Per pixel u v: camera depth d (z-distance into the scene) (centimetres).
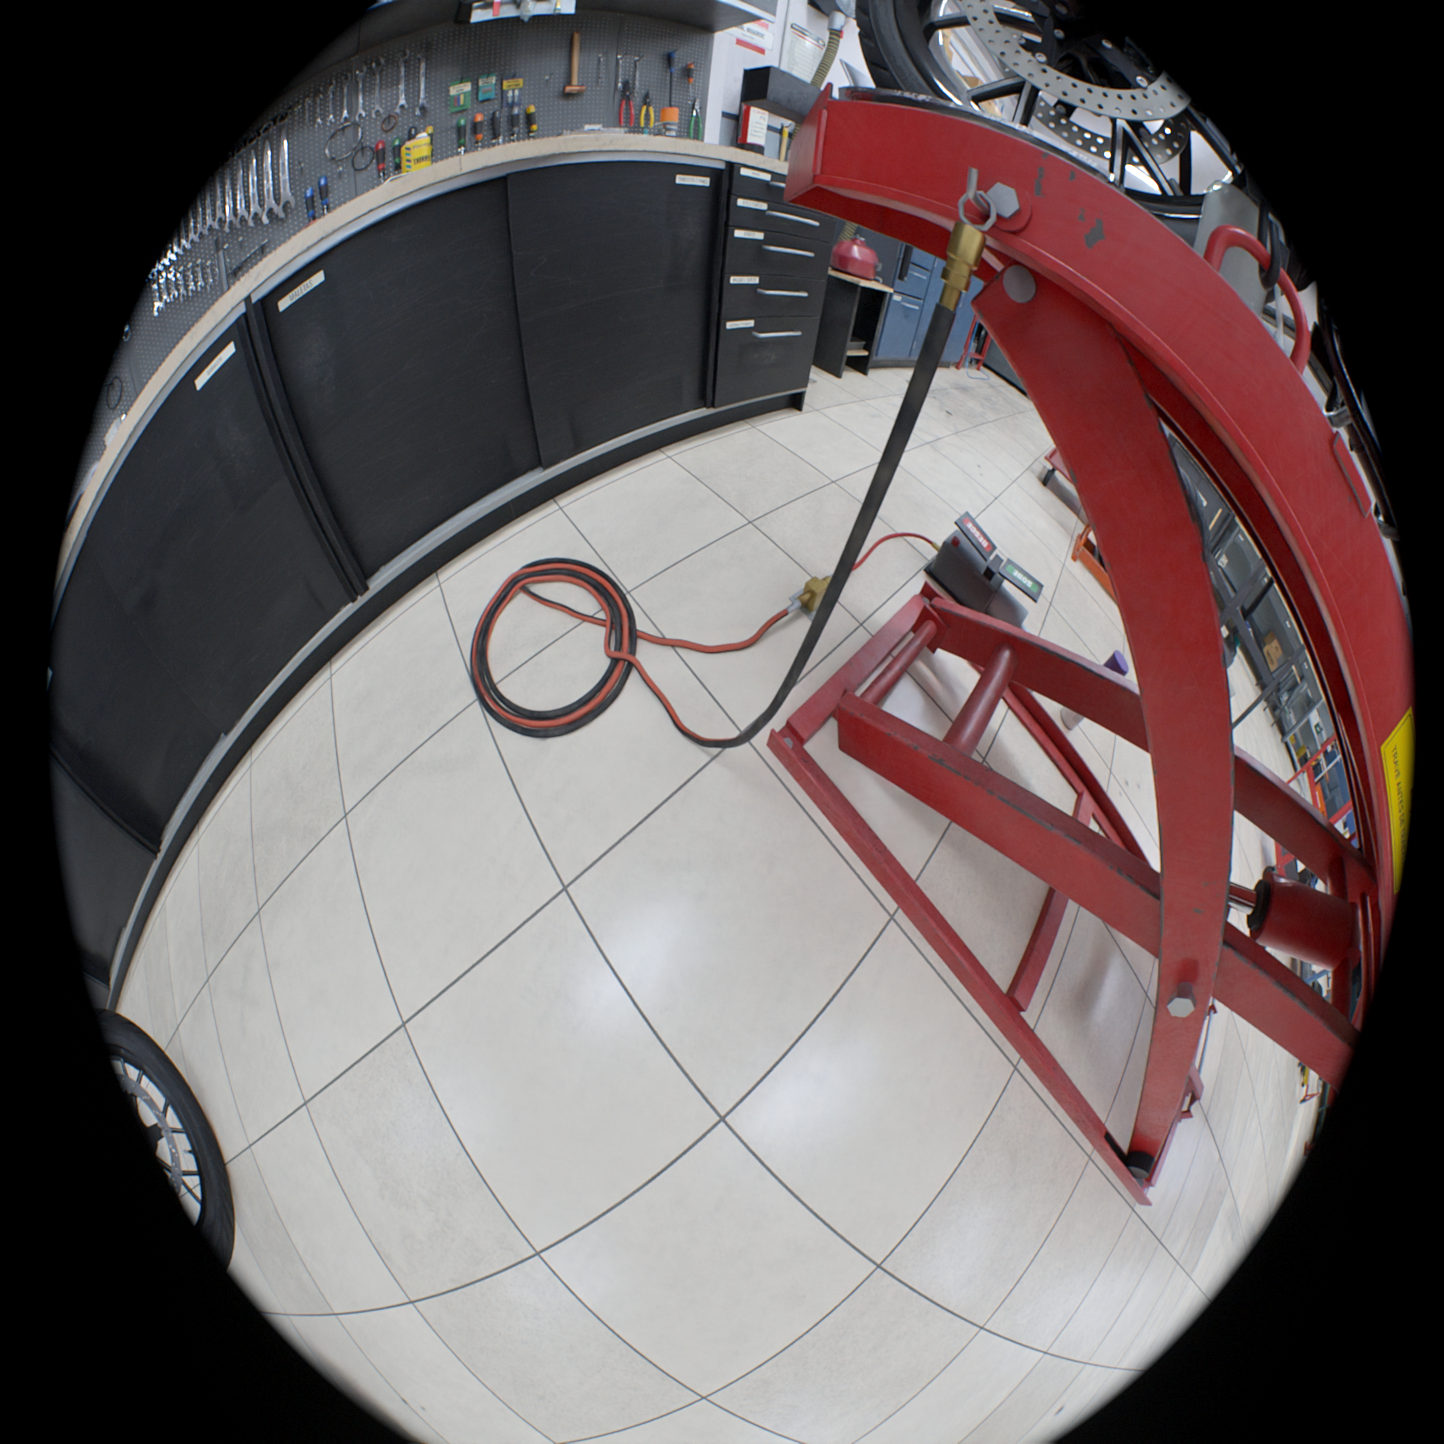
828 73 71.9
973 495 140.0
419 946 50.5
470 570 91.2
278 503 40.5
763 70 13.1
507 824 63.6
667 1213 37.4
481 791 65.5
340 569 61.0
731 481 117.3
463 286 49.6
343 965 44.2
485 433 77.7
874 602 98.1
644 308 81.8
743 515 109.0
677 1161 42.1
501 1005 49.5
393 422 57.2
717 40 46.9
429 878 56.4
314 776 59.2
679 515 106.4
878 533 113.2
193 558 23.5
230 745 47.0
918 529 118.2
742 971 57.4
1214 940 17.5
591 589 88.7
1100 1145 33.8
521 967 53.0
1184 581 16.2
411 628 80.9
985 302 19.7
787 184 29.9
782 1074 50.1
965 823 55.8
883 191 14.4
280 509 41.6
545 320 67.3
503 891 58.2
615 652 79.1
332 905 48.6
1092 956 58.3
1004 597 93.0
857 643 90.7
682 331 94.1
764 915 61.9
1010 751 81.5
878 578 102.9
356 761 63.2
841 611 95.0
